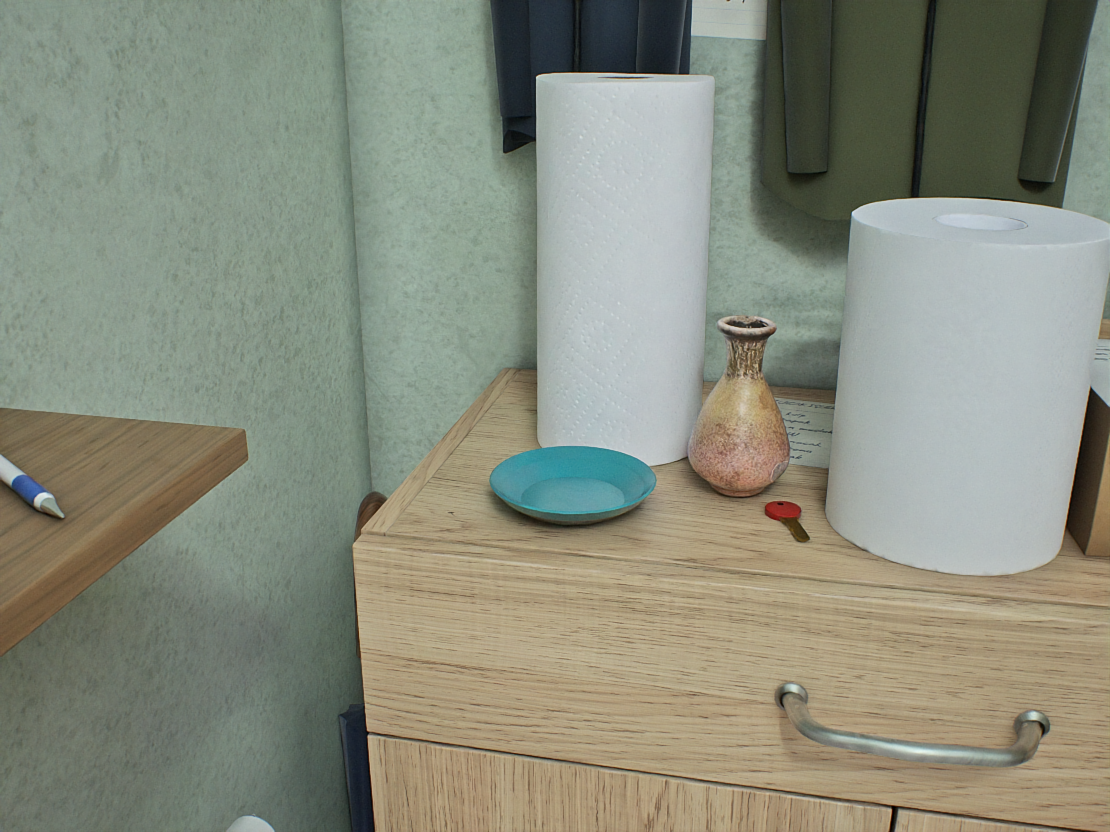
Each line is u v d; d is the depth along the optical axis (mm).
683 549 704
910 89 832
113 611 714
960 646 643
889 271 640
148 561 751
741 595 664
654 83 730
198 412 801
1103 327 898
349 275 1050
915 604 641
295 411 958
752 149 948
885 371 658
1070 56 795
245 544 887
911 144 847
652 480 758
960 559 667
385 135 1016
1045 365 623
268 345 900
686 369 818
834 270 968
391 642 733
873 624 651
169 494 482
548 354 826
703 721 701
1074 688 637
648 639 689
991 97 821
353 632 1129
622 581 678
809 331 992
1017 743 626
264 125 863
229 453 532
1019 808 672
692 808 726
